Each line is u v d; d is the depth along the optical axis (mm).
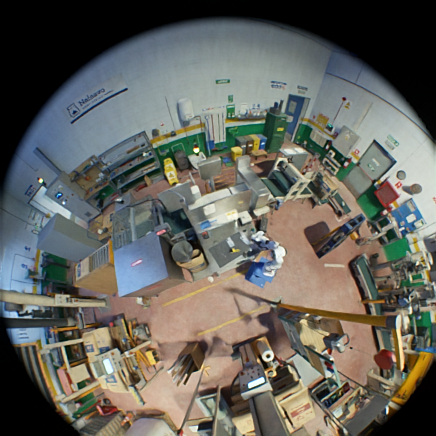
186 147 3338
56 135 925
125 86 1097
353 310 2329
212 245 2041
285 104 2682
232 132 3120
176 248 1737
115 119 1640
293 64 1337
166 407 1692
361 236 2974
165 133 2651
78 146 1555
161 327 2379
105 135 1819
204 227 1800
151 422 1269
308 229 3048
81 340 1458
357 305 2358
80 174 2062
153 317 2444
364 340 2018
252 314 2463
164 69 1127
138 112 1802
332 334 1086
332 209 3270
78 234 1859
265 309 2486
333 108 2185
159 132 2519
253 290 2618
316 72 1453
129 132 2128
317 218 3157
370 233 3008
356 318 674
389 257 2558
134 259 1674
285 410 1121
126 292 1520
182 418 1594
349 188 3511
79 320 1445
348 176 3320
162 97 1734
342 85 1339
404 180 1461
